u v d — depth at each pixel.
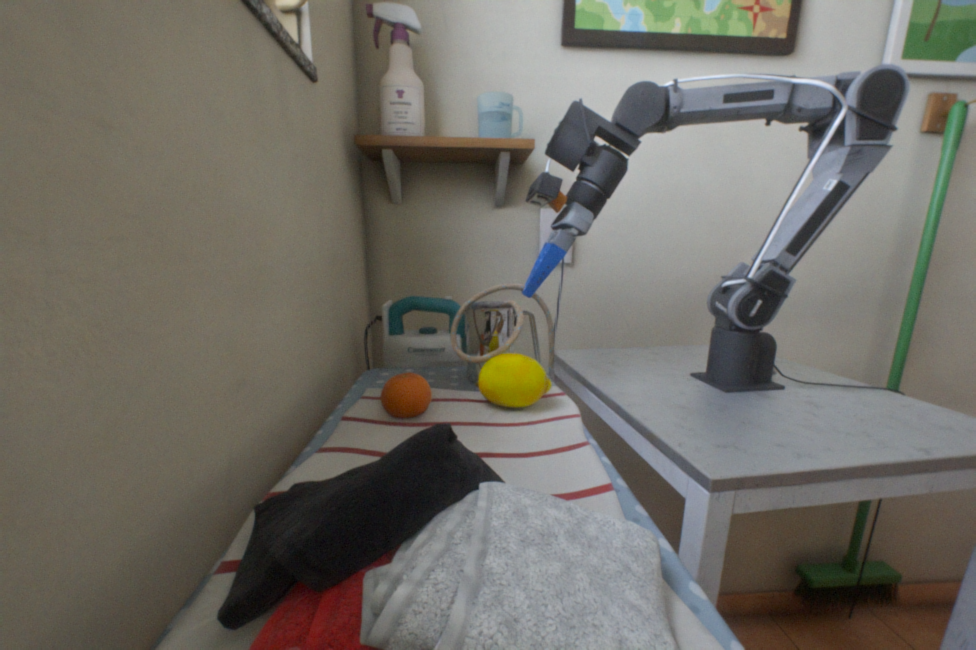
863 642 1.097
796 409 0.507
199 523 0.304
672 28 0.796
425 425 0.472
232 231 0.352
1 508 0.172
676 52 0.824
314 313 0.552
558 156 0.552
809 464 0.376
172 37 0.278
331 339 0.625
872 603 1.097
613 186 0.548
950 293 0.992
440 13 0.778
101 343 0.221
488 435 0.448
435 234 0.873
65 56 0.202
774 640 1.101
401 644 0.155
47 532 0.191
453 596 0.168
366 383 0.620
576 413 0.507
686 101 0.511
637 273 0.925
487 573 0.178
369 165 0.832
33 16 0.186
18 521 0.179
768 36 0.811
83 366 0.211
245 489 0.370
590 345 0.957
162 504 0.266
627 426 0.501
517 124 0.834
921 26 0.828
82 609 0.209
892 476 0.390
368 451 0.410
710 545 0.370
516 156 0.780
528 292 0.592
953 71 0.853
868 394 0.563
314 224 0.554
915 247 0.958
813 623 1.152
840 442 0.420
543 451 0.411
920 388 1.049
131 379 0.242
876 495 0.391
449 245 0.880
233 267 0.353
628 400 0.533
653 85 0.502
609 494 0.340
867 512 1.049
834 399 0.542
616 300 0.936
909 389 1.047
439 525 0.222
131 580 0.240
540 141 0.845
